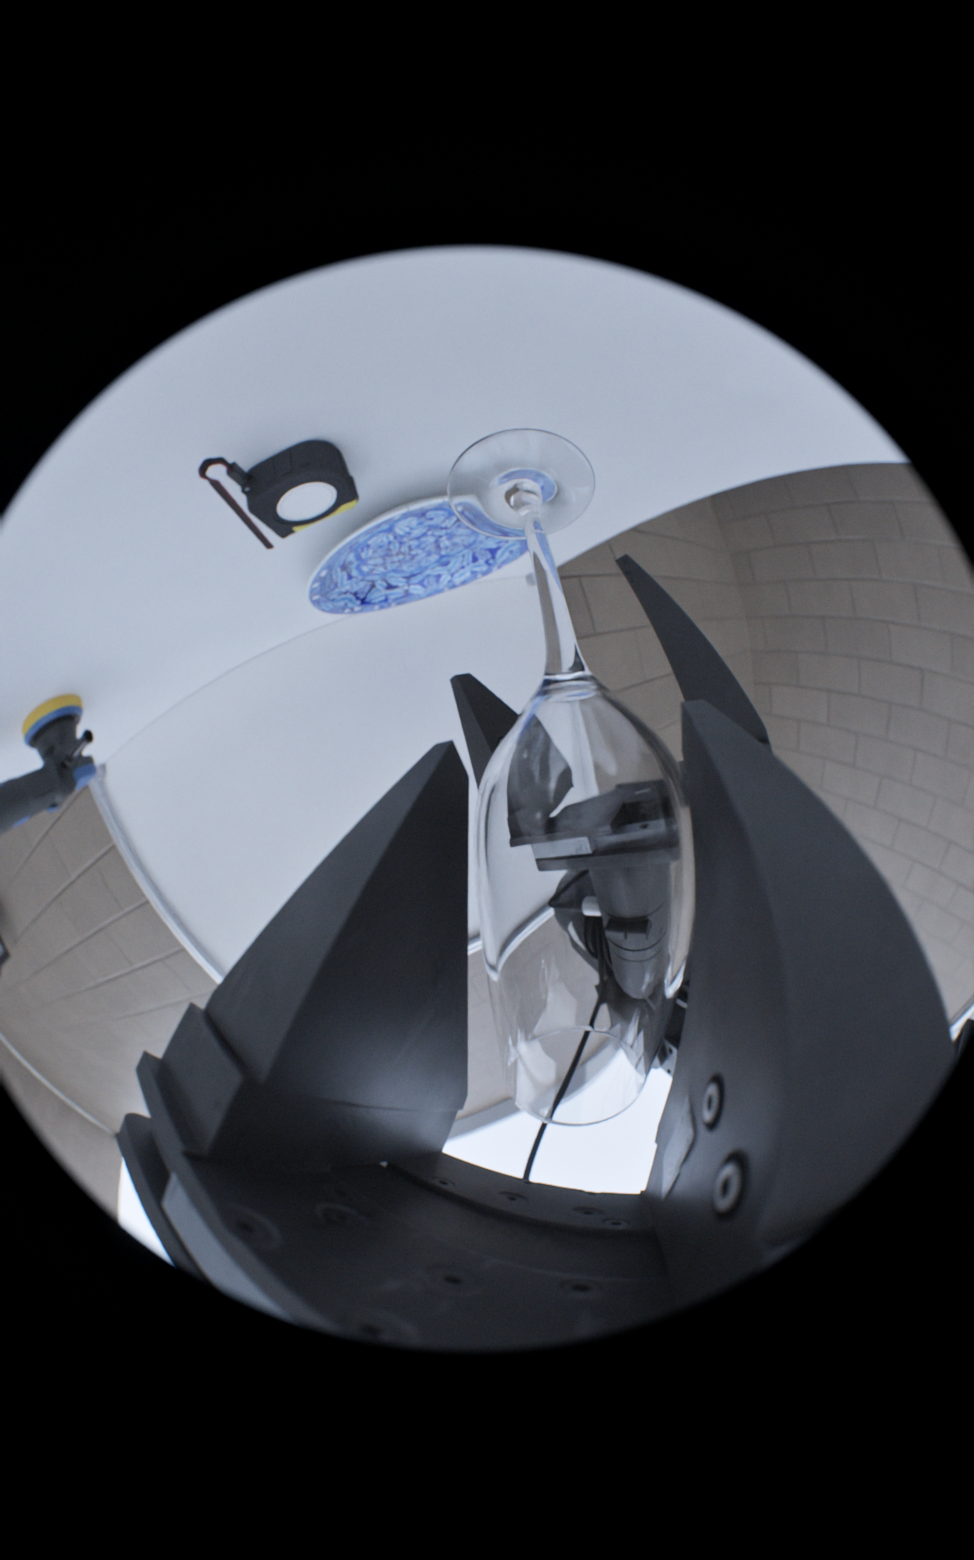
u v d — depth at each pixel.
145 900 0.558
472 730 0.157
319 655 0.536
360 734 0.614
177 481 0.055
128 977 0.544
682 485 0.203
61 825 0.364
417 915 0.054
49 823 0.331
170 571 0.130
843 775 0.897
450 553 0.371
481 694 0.158
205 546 0.134
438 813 0.064
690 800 0.052
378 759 0.642
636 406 0.083
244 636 0.365
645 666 0.961
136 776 0.426
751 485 0.586
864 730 0.693
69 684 0.117
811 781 1.133
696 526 0.884
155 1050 0.617
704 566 0.959
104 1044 0.456
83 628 0.088
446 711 0.665
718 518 0.915
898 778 0.524
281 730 0.550
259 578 0.238
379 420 0.094
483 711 0.157
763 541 0.769
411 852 0.055
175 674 0.320
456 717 0.677
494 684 0.686
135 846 0.452
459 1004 0.063
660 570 0.877
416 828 0.057
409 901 0.053
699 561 0.941
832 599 0.588
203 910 0.562
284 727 0.551
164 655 0.247
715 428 0.076
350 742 0.611
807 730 1.070
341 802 0.637
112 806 0.403
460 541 0.337
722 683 0.072
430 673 0.629
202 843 0.532
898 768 0.515
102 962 0.481
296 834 0.617
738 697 0.070
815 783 1.106
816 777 1.090
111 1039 0.486
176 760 0.467
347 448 0.112
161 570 0.120
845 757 0.859
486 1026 1.207
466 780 0.076
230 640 0.347
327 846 0.650
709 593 1.009
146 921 0.567
